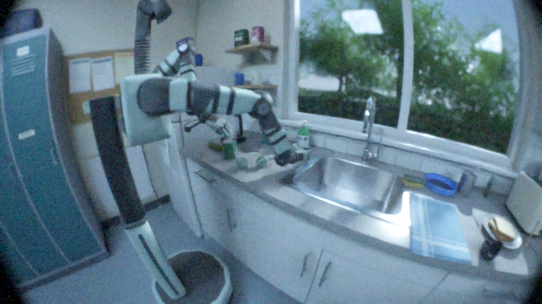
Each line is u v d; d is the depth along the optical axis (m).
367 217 0.509
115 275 0.854
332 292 0.632
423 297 0.360
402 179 0.704
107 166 0.419
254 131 1.501
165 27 1.427
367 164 0.894
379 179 0.839
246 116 1.515
